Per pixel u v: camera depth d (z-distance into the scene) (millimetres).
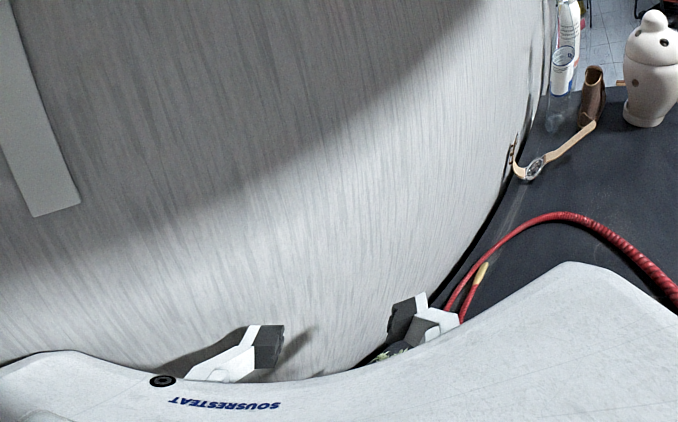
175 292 86
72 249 82
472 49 143
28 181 80
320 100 107
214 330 86
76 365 61
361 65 114
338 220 104
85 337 76
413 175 118
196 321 86
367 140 111
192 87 97
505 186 179
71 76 90
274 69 104
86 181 87
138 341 80
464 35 141
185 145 94
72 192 83
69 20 92
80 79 90
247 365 62
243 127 99
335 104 109
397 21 123
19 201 81
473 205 141
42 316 75
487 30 154
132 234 87
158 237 88
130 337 80
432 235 121
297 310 95
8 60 84
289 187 100
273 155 101
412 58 123
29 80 84
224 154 97
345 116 110
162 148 93
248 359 64
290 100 104
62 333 75
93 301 80
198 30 100
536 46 234
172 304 85
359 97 112
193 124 96
